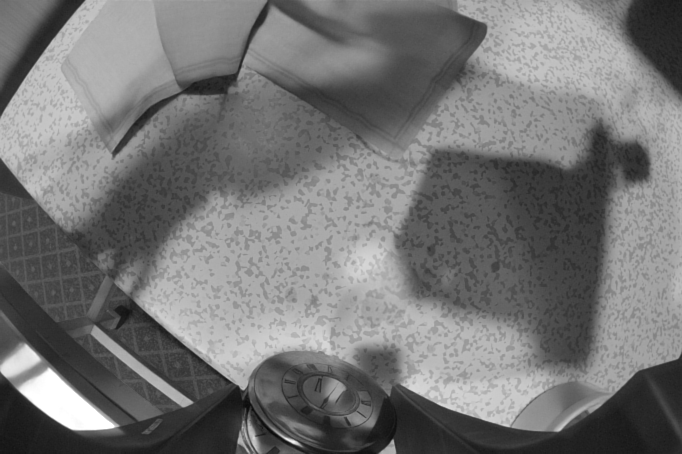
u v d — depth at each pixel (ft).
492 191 0.680
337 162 0.682
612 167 0.686
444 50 0.639
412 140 0.679
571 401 0.566
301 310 0.664
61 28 0.758
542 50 0.702
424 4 0.553
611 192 0.682
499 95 0.693
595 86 0.698
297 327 0.662
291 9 0.670
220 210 0.675
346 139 0.685
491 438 0.220
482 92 0.693
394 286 0.668
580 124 0.691
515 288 0.668
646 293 0.668
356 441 0.341
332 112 0.682
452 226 0.675
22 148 0.683
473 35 0.596
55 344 0.641
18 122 0.687
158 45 0.678
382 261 0.671
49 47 0.700
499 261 0.671
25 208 3.569
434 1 0.640
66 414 0.557
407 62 0.685
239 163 0.681
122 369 3.463
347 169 0.681
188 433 0.255
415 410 0.335
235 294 0.666
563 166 0.685
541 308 0.666
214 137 0.684
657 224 0.678
